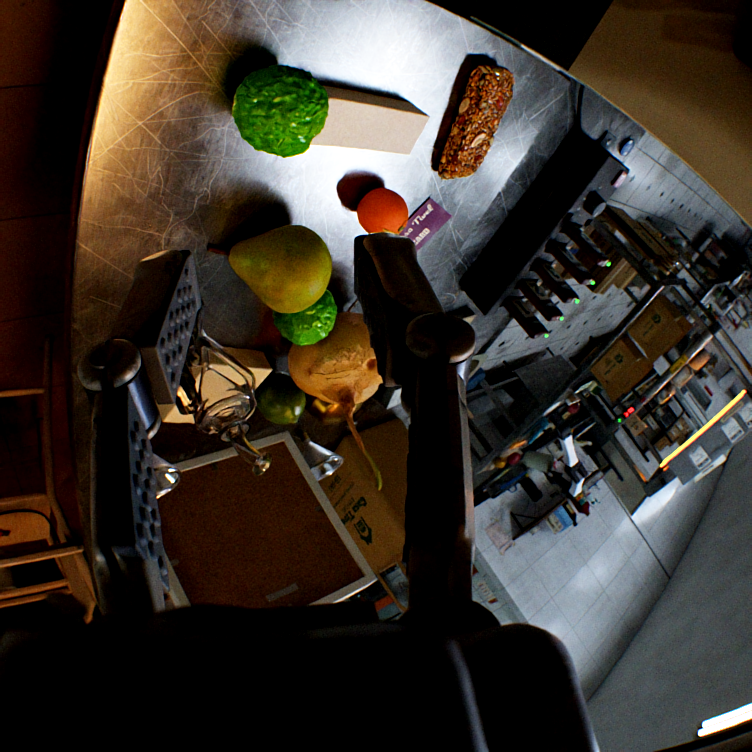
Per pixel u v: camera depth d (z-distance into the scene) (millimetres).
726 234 6990
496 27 296
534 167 582
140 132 261
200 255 374
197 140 290
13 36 708
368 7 265
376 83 325
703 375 8430
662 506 5109
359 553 638
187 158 297
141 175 286
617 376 2099
